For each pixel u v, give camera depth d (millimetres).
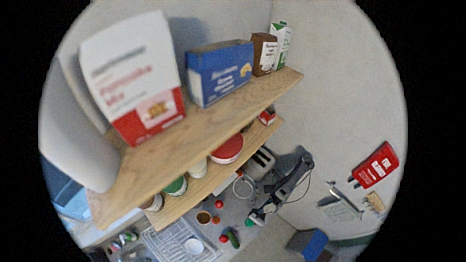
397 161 144
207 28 287
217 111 289
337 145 487
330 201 654
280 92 352
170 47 154
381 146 249
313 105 513
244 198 844
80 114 103
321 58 362
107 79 116
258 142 601
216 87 276
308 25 311
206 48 253
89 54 75
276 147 878
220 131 253
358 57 224
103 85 116
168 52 157
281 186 590
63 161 69
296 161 766
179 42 266
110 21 111
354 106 338
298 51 423
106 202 142
